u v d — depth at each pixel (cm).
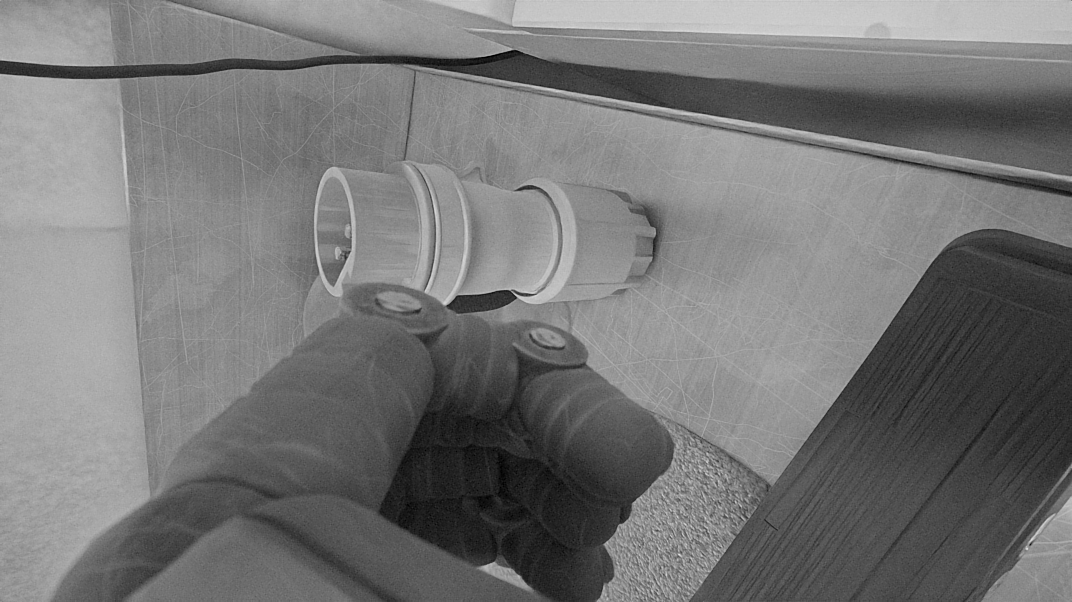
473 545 9.4
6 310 37.4
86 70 25.6
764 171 21.8
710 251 24.0
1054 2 14.8
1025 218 15.6
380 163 47.6
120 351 43.0
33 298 38.0
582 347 6.9
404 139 48.0
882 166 18.4
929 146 42.5
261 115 40.1
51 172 35.6
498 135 36.7
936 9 16.9
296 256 46.6
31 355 39.5
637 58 35.4
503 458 9.0
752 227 22.3
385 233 16.6
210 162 39.4
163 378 44.3
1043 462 12.4
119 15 32.9
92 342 41.5
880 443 14.8
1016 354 12.9
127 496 48.8
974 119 27.9
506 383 6.2
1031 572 16.0
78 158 36.1
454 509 9.6
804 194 20.6
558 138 31.8
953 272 14.2
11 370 39.1
